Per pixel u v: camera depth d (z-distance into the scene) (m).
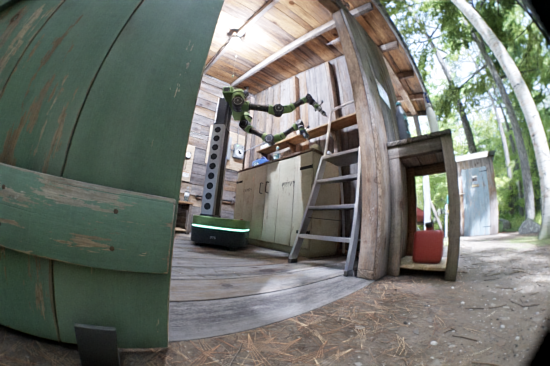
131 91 0.270
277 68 2.683
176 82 0.312
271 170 2.024
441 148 0.662
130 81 0.269
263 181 2.108
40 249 0.165
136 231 0.240
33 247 0.160
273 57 2.335
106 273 0.225
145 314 0.242
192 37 0.336
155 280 0.260
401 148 0.868
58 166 0.206
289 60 2.416
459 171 3.583
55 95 0.203
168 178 0.291
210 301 0.516
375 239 0.796
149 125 0.283
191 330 0.342
